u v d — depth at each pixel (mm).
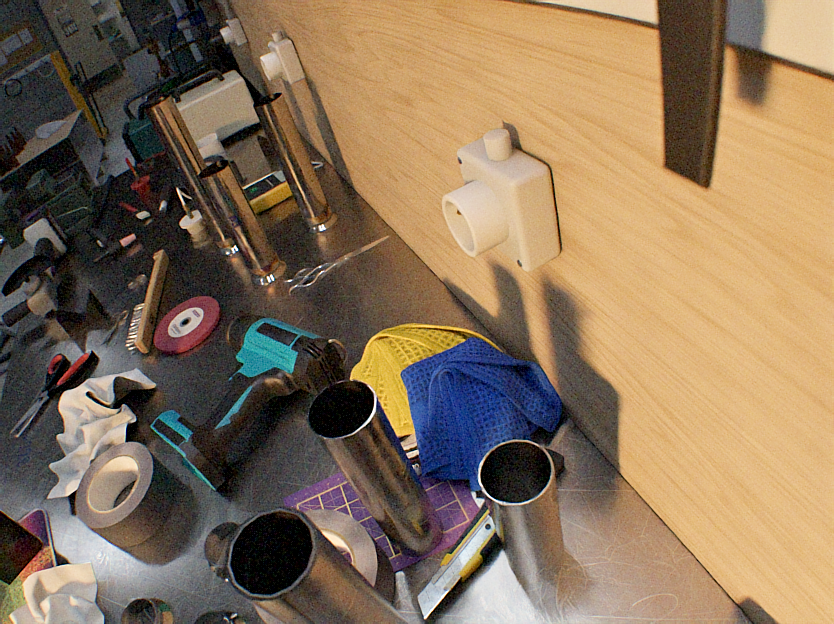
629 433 426
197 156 871
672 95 127
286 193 1069
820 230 174
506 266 505
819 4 116
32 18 6169
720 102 117
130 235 1143
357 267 839
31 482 683
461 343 574
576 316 419
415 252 818
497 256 514
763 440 263
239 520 560
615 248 321
